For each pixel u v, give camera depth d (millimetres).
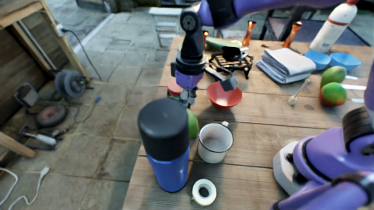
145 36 2629
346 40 1179
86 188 1125
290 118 535
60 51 1993
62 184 1140
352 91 625
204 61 300
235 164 433
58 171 1201
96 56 2227
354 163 265
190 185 396
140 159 438
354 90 629
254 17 3204
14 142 1118
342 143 285
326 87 539
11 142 1099
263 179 407
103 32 2712
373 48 845
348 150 267
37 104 1636
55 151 1304
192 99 424
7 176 1173
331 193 123
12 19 1052
